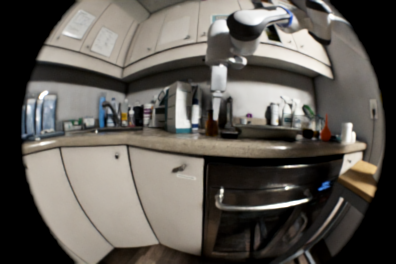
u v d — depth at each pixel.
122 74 0.710
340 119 0.307
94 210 0.225
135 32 0.626
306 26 0.104
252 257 0.274
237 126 0.296
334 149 0.153
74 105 0.428
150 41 0.591
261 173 0.237
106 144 0.280
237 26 0.150
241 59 0.258
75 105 0.439
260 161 0.273
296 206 0.212
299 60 0.387
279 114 0.746
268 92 0.749
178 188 0.309
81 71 0.401
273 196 0.234
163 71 0.939
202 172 0.283
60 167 0.128
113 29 0.375
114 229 0.270
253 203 0.250
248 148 0.230
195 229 0.322
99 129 0.585
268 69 0.719
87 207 0.201
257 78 0.757
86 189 0.220
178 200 0.316
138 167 0.343
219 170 0.261
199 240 0.330
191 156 0.286
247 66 0.763
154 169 0.323
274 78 0.717
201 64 0.837
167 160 0.305
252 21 0.127
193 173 0.290
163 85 0.959
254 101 0.789
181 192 0.308
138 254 0.298
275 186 0.229
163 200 0.334
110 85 0.822
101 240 0.173
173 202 0.323
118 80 0.918
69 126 0.352
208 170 0.268
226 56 0.253
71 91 0.359
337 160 0.154
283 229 0.226
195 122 0.547
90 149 0.250
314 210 0.184
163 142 0.279
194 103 0.535
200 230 0.317
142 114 0.845
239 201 0.259
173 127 0.408
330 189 0.162
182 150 0.267
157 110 0.661
